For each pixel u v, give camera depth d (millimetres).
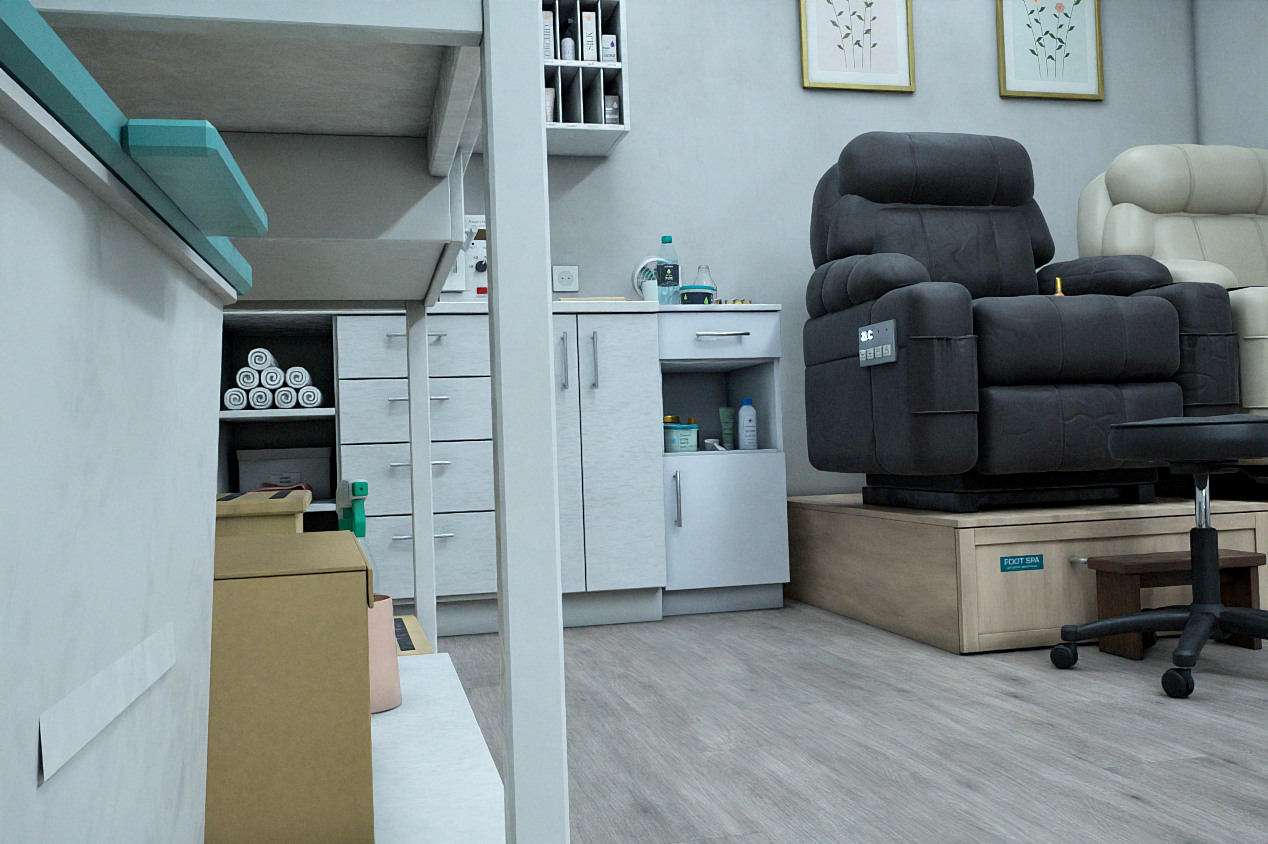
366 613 731
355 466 2970
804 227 3907
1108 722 1935
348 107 1212
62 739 291
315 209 1304
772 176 3884
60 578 289
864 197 3252
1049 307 2661
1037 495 2855
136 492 369
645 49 3790
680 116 3812
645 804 1582
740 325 3321
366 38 679
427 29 670
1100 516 2640
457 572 3025
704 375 3796
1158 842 1369
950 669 2415
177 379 431
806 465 3884
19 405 256
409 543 2997
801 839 1422
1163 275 2983
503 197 672
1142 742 1805
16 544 256
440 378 3029
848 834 1434
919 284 2644
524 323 673
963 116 4062
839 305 3018
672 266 3310
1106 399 2692
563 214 3709
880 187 3227
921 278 2822
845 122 3954
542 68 682
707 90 3838
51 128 255
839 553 3202
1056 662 2383
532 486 671
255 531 1516
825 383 3098
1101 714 1991
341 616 726
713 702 2186
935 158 3239
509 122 674
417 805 873
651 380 3165
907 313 2643
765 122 3884
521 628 668
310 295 1843
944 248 3219
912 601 2780
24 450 260
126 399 353
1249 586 2518
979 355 2655
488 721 2097
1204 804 1500
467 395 3044
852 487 3922
